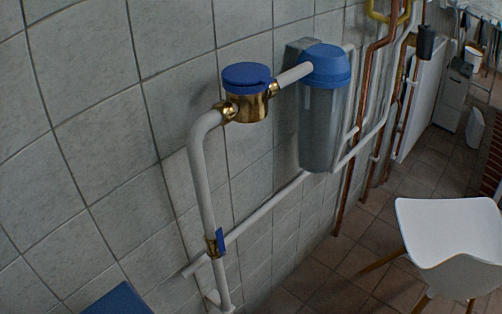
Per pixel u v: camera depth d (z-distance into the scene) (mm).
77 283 516
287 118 818
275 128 797
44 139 378
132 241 590
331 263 1425
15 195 364
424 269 738
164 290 735
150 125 518
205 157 651
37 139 370
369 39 996
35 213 403
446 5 1613
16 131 335
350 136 1101
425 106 1719
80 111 408
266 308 1270
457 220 1008
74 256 492
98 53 391
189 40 499
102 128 448
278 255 1172
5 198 349
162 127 537
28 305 428
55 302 483
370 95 1112
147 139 523
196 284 834
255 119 539
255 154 780
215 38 538
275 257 1159
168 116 537
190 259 764
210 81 574
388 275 1346
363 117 1112
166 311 780
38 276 439
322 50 666
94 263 534
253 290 1148
